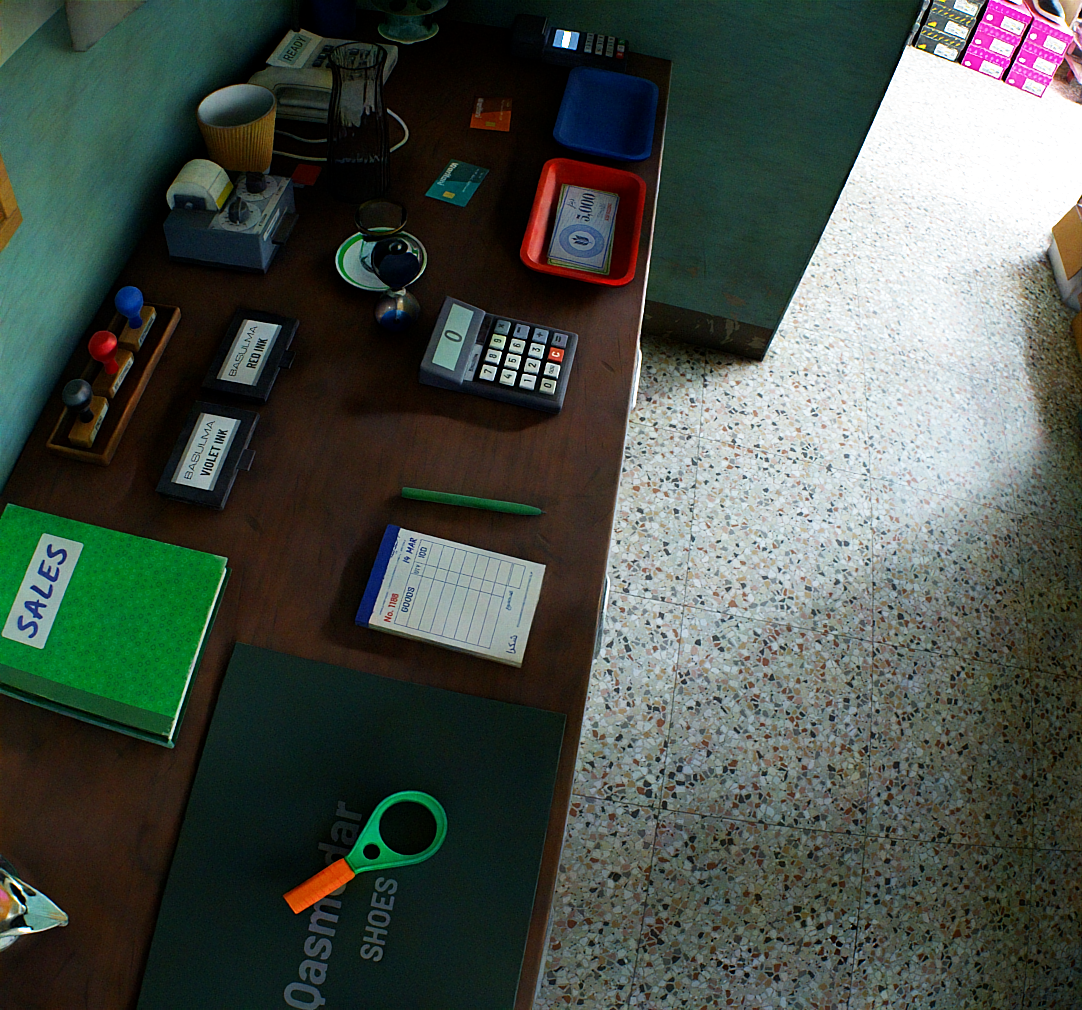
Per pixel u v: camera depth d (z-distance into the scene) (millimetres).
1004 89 3056
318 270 1026
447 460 914
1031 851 1535
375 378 955
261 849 699
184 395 919
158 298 983
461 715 780
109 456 863
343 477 890
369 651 804
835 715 1652
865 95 1421
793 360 2090
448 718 777
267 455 893
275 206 989
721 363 2055
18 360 820
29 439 871
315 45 1217
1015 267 2424
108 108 853
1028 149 2826
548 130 1208
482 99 1231
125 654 748
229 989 635
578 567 870
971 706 1687
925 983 1391
